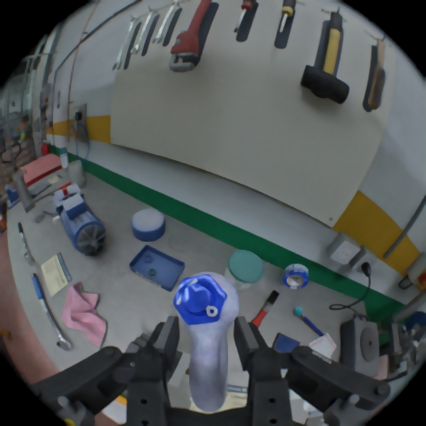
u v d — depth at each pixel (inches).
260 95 10.17
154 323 11.64
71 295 9.18
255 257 17.46
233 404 6.19
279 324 13.94
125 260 16.10
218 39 7.33
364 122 6.93
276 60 7.38
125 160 22.06
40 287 7.89
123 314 11.22
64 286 10.17
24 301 5.16
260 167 14.17
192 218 22.86
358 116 6.99
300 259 18.92
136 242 18.69
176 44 7.28
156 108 14.29
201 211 21.40
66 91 17.15
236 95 10.93
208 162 16.09
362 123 7.12
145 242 19.15
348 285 17.34
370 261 12.01
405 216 8.26
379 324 13.30
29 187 18.31
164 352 2.09
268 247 20.09
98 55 10.03
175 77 11.31
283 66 7.54
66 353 4.98
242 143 13.54
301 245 17.73
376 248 12.45
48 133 35.06
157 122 15.38
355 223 12.87
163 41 8.21
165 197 22.79
